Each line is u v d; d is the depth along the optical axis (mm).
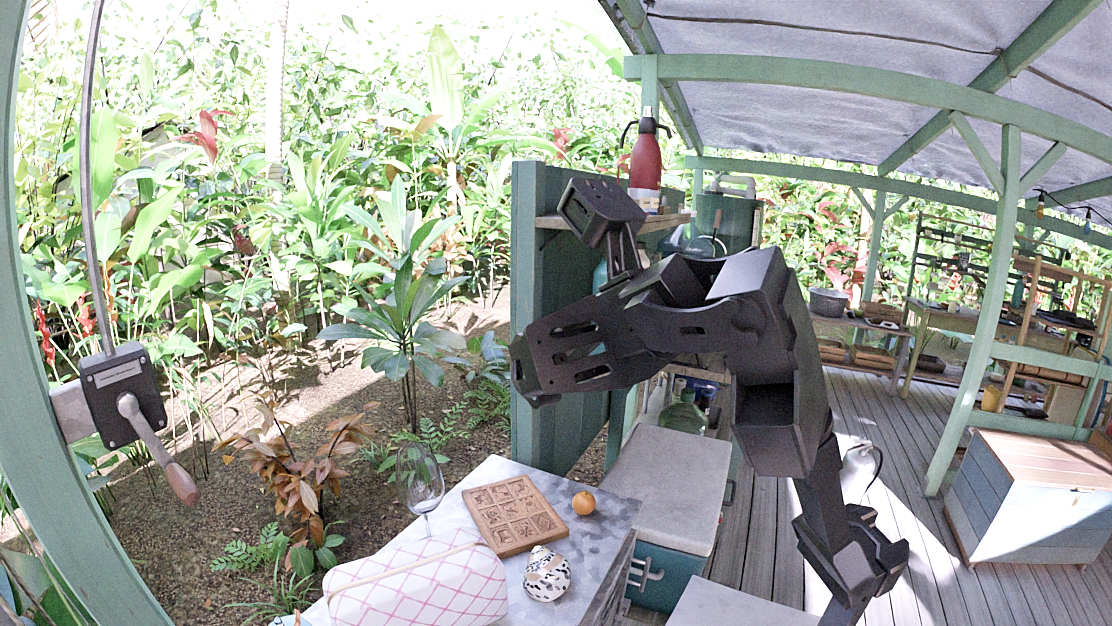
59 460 227
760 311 184
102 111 1128
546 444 1228
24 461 187
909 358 3254
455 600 487
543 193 884
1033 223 2468
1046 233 2408
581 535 757
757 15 1523
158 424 342
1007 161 1272
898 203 3200
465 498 823
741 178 3371
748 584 1487
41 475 204
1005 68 1014
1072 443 1175
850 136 2762
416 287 2204
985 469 1351
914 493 1876
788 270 206
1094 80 674
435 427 2826
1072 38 610
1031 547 1045
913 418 2723
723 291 198
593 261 1343
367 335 2325
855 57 1590
